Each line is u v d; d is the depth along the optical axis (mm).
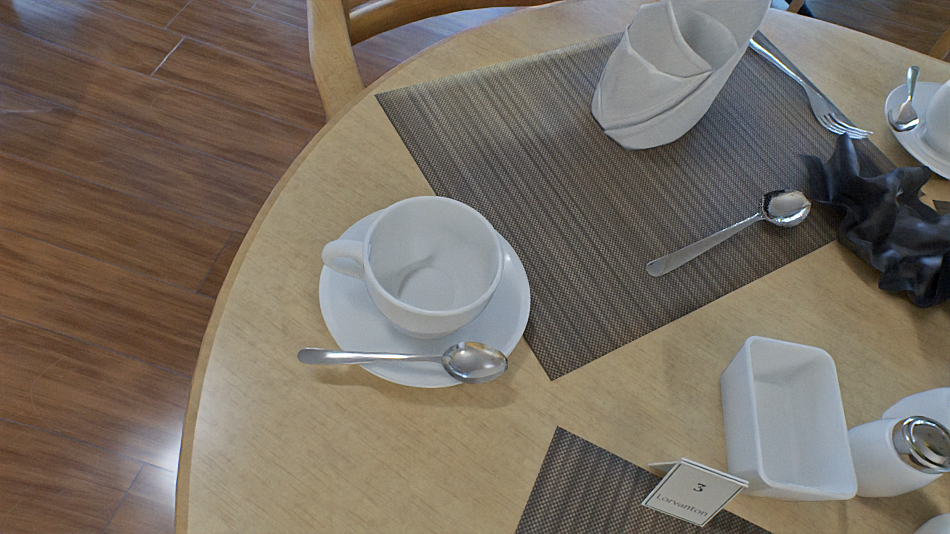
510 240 496
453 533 379
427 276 450
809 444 429
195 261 1225
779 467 431
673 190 554
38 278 1153
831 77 683
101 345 1111
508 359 444
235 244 1259
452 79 577
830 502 431
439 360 399
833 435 411
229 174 1342
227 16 1584
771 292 516
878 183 534
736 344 484
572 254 499
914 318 528
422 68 579
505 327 436
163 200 1282
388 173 510
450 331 405
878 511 434
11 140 1292
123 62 1449
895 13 2141
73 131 1329
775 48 690
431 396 420
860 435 420
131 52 1469
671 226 532
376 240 415
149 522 984
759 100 639
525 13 646
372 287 384
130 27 1508
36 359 1080
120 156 1318
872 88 686
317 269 454
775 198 562
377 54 1607
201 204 1293
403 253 445
